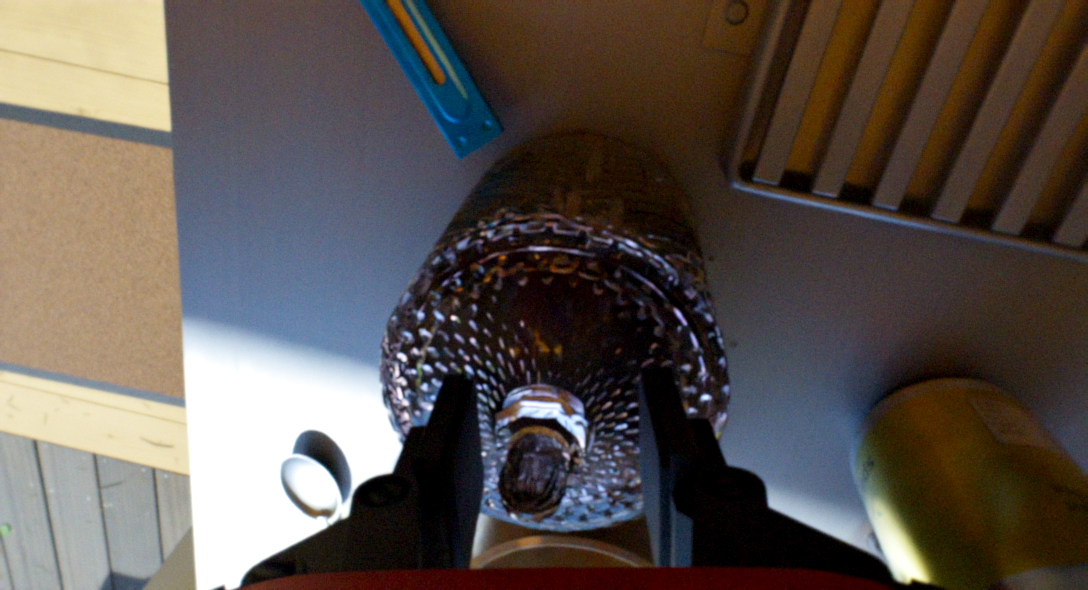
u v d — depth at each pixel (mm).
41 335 1483
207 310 305
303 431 327
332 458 332
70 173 1304
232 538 366
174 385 1492
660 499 132
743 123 219
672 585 90
